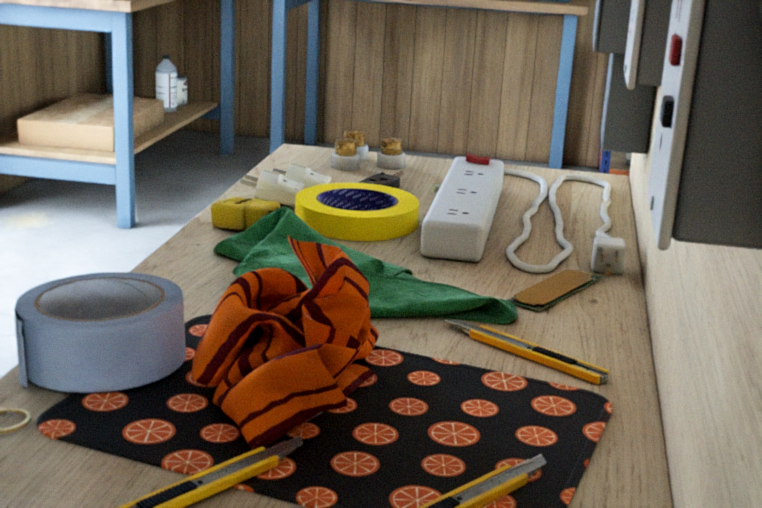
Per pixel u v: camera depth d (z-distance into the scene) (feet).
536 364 2.599
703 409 1.802
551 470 2.117
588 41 16.388
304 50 17.195
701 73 1.257
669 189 1.295
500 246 3.435
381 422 2.268
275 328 2.291
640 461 2.182
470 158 3.930
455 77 16.905
